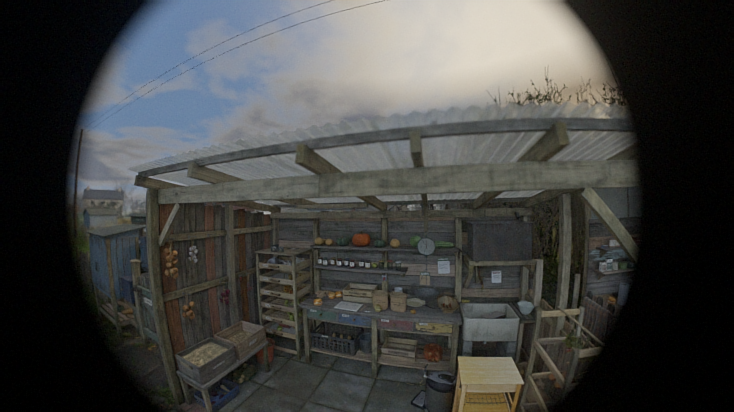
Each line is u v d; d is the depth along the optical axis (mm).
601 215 837
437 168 1103
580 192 894
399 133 1012
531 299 2243
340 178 1264
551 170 928
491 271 2643
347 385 2332
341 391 2230
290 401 2039
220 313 2520
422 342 2866
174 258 1904
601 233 2145
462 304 2602
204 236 2377
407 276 2976
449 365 2247
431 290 2536
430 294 2514
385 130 1033
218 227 2612
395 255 3038
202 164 1421
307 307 2720
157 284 1775
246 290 2978
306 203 2825
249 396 2047
